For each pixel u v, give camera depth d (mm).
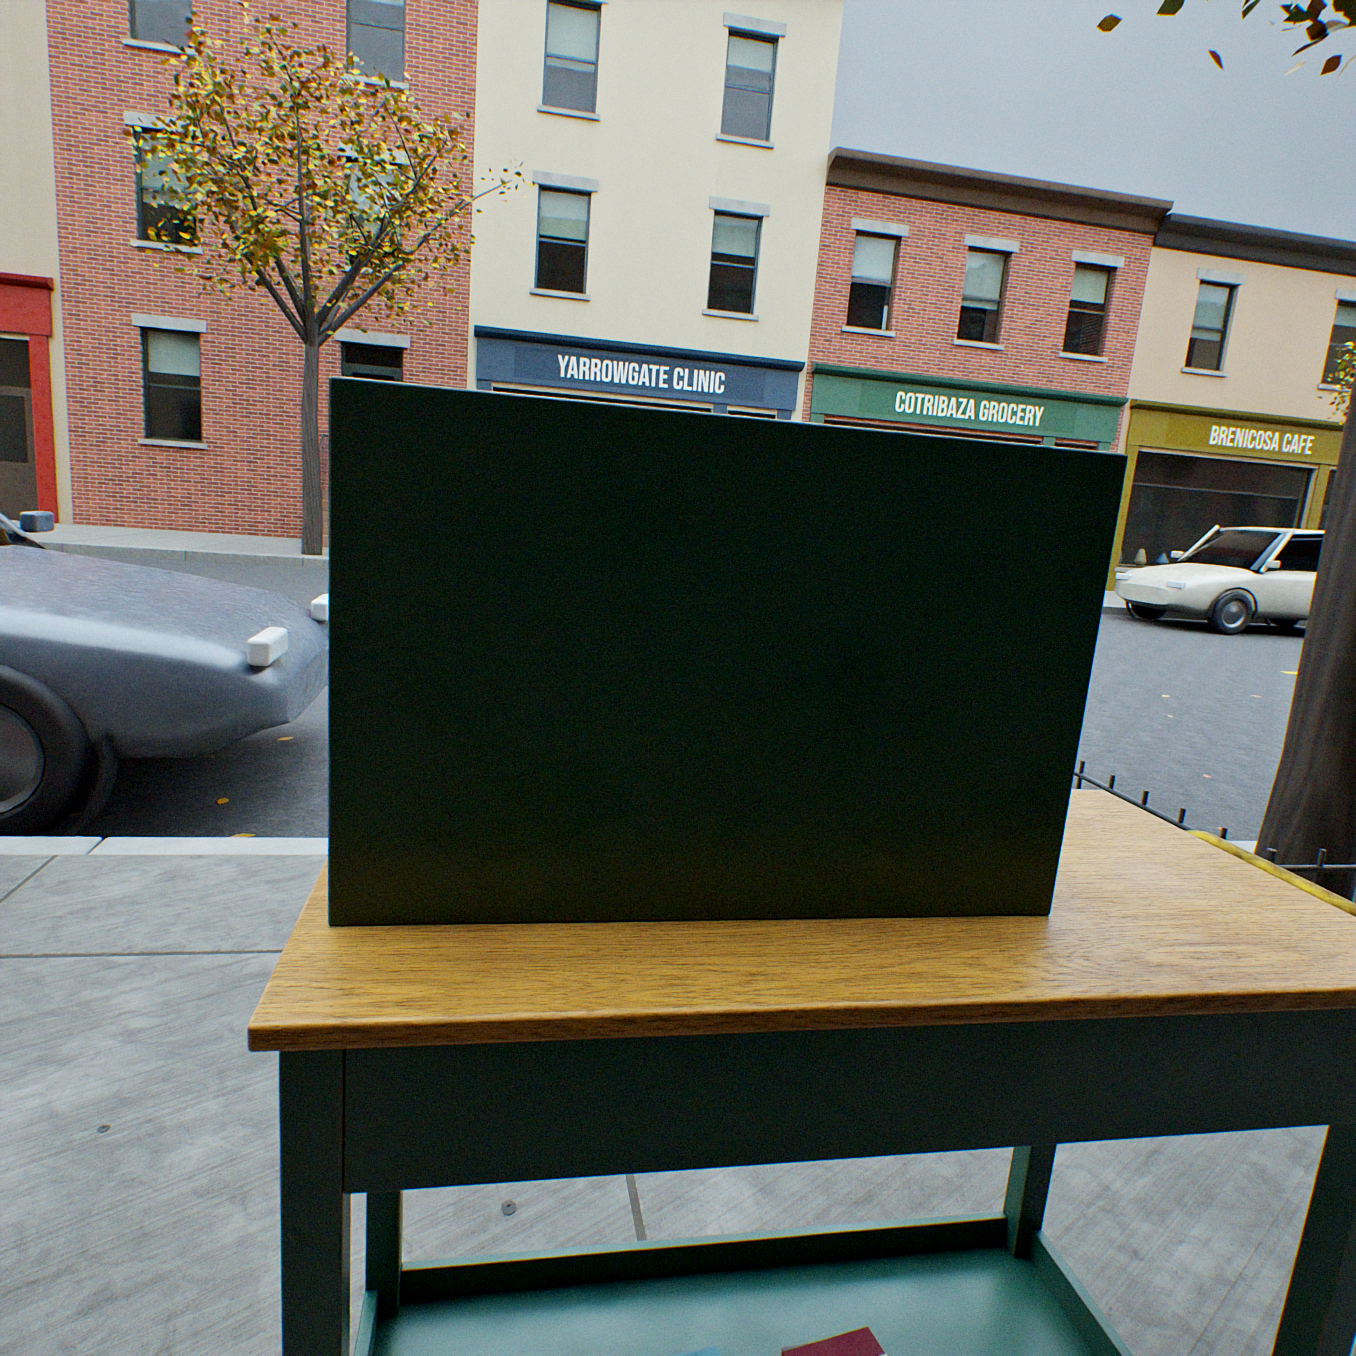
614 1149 637
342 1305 624
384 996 594
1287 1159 1768
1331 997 708
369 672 646
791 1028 623
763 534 678
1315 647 2807
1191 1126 732
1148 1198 1634
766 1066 645
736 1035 636
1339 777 2779
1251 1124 743
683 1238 1210
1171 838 1029
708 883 730
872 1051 660
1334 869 2237
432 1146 610
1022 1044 683
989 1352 1129
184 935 2279
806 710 714
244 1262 1357
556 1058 613
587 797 695
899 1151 683
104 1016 1927
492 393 622
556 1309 1141
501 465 633
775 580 687
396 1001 589
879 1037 658
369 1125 598
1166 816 2538
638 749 695
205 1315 1268
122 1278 1315
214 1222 1425
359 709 650
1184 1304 1413
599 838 704
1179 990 684
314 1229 604
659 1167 647
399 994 597
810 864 743
